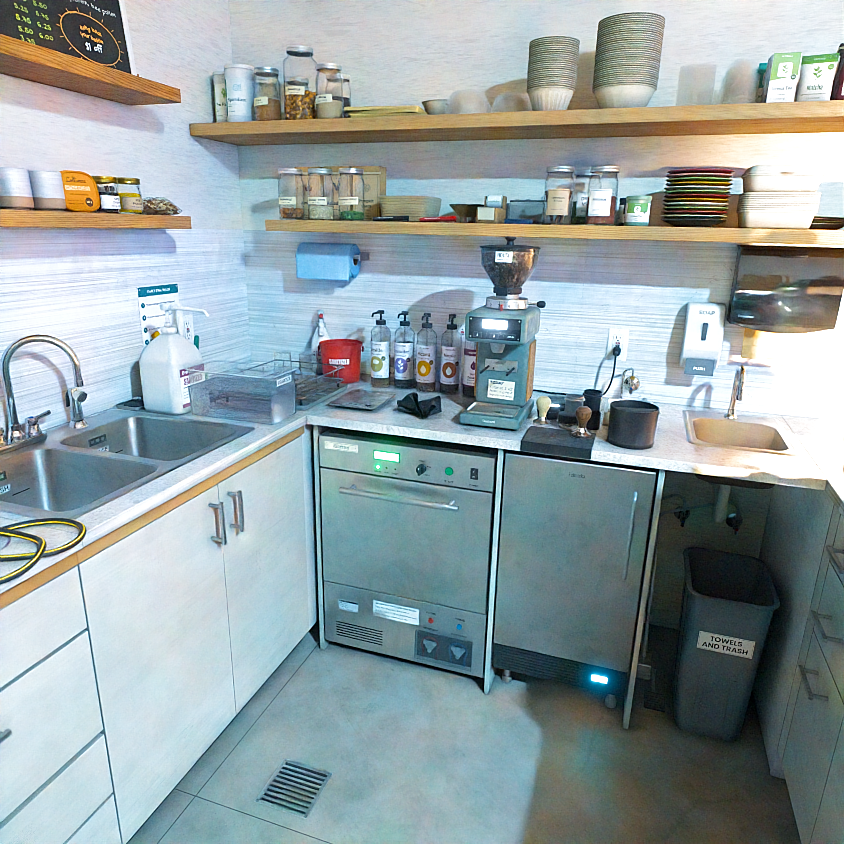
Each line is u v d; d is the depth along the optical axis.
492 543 2.034
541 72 1.889
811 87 1.703
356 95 2.366
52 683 1.243
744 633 1.845
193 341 2.434
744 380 1.983
